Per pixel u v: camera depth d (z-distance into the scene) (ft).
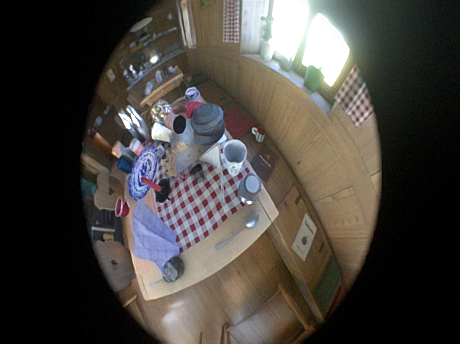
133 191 1.015
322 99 1.179
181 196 1.120
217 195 1.131
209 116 1.022
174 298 1.938
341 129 0.763
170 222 0.990
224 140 1.424
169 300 1.849
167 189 1.138
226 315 1.836
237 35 1.396
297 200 2.010
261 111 2.543
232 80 2.942
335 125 0.849
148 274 0.668
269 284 2.297
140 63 3.838
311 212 1.865
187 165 1.277
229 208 1.075
